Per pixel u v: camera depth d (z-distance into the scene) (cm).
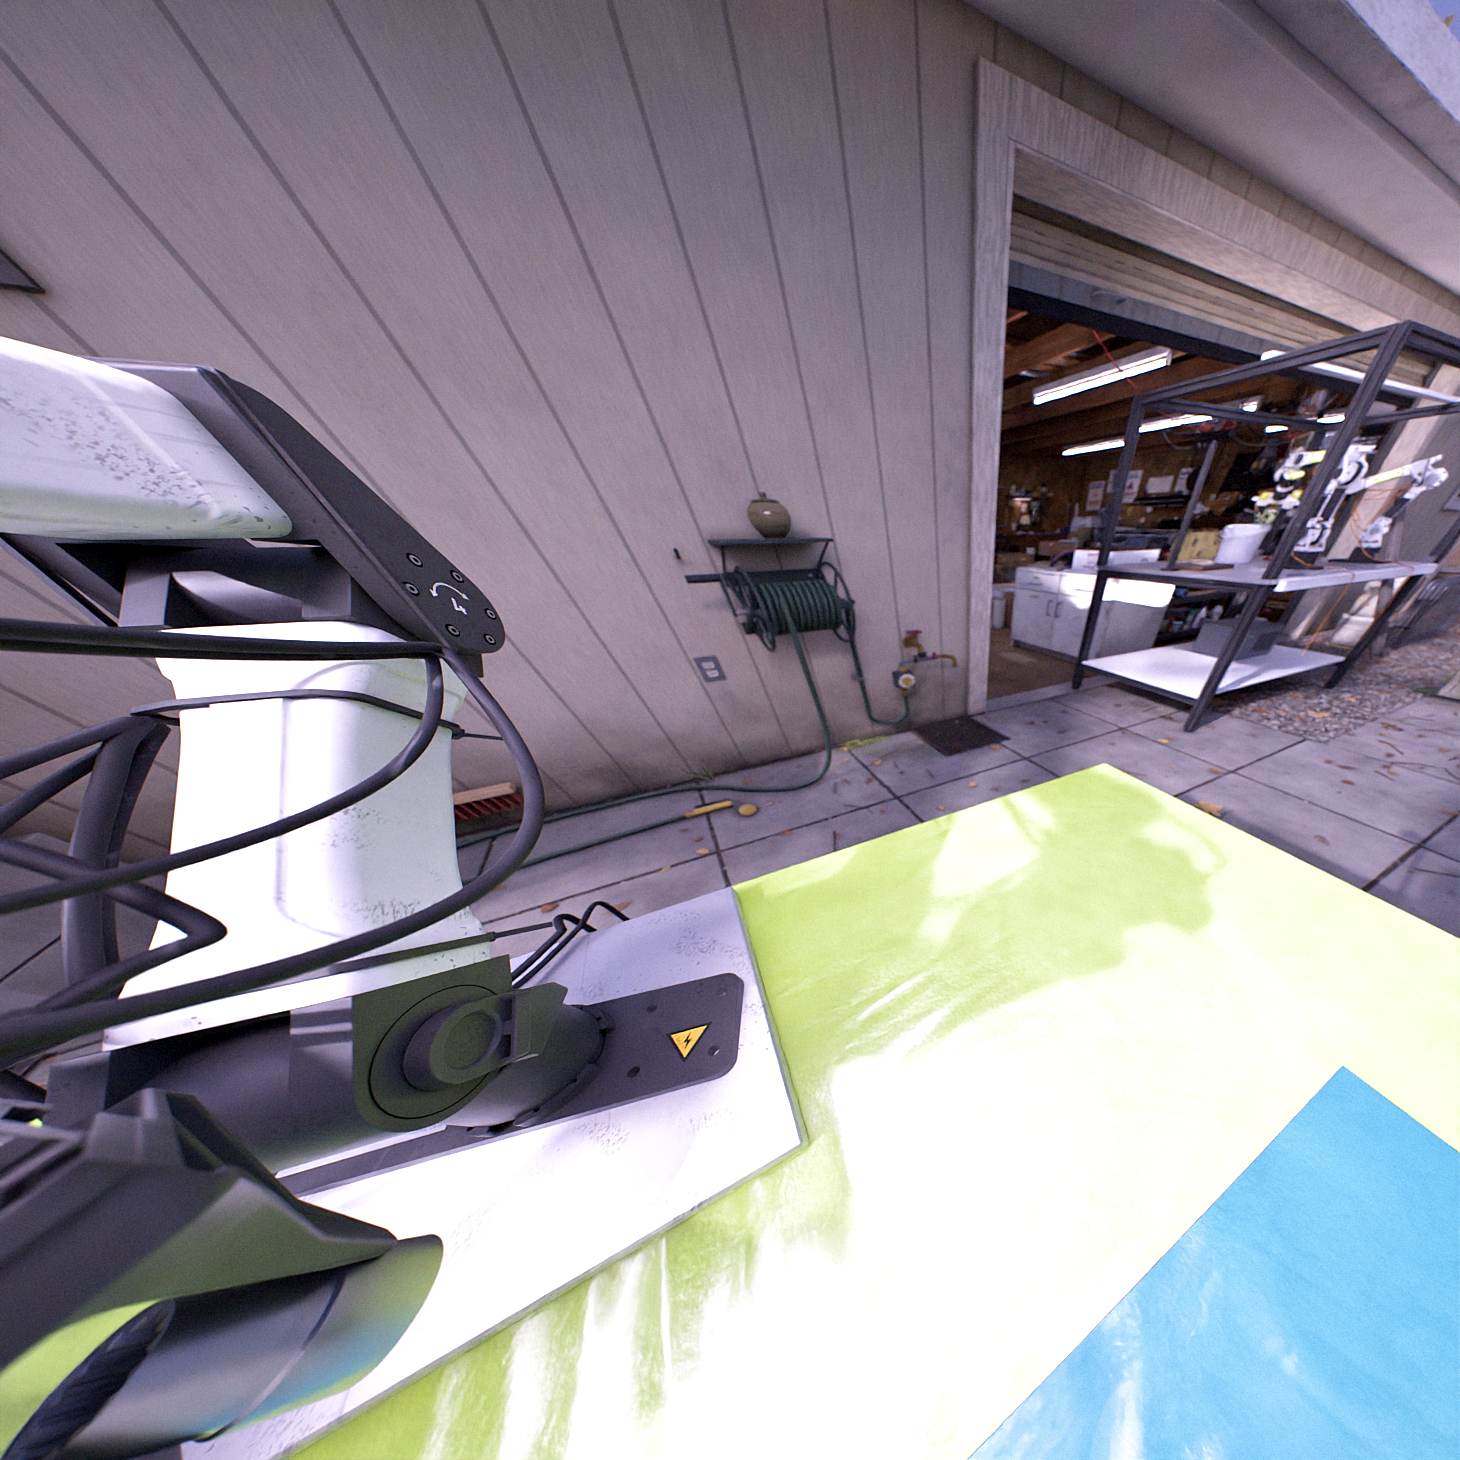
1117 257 140.6
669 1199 18.9
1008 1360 15.9
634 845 135.9
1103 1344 16.2
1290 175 131.4
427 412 87.5
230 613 17.0
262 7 59.9
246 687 15.8
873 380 118.7
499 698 124.1
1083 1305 17.0
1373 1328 16.4
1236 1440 14.4
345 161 68.8
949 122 96.0
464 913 18.4
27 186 60.0
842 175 93.5
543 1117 20.8
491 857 131.6
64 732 91.2
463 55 68.0
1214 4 87.4
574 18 70.2
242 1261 8.0
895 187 98.2
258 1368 9.0
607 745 147.4
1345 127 115.6
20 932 82.9
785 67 82.0
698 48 76.8
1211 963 30.2
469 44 67.7
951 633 187.6
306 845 14.8
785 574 139.4
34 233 61.9
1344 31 94.9
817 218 95.7
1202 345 173.6
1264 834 137.3
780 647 154.6
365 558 17.1
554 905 113.8
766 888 36.9
